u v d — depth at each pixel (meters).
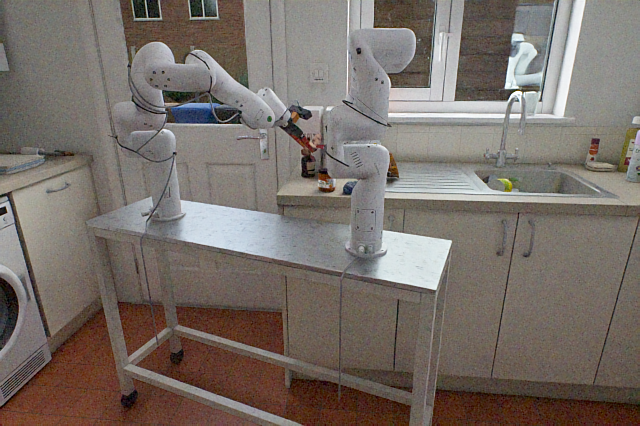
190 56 1.235
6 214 1.727
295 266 1.166
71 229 2.101
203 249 1.289
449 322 1.650
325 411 1.727
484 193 1.515
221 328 2.271
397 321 1.675
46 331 1.980
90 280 2.261
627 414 1.707
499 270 1.551
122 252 2.387
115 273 2.463
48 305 1.963
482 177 1.876
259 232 1.368
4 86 2.139
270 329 2.261
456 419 1.686
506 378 1.712
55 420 1.689
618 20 1.750
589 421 1.674
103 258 1.522
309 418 1.694
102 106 2.106
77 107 2.136
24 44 2.053
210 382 1.887
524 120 1.623
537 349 1.650
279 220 1.472
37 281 1.892
